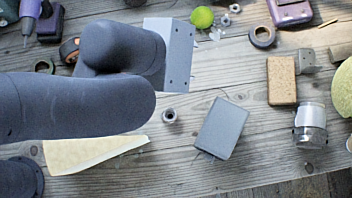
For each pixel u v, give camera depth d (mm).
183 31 683
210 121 757
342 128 883
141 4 954
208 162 878
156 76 665
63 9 951
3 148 899
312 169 866
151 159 884
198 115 902
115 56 542
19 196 789
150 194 867
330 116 890
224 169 874
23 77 434
